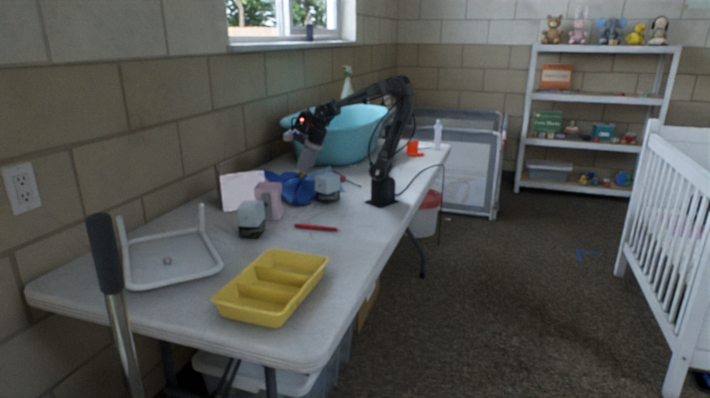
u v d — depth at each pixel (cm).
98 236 52.4
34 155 107.6
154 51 139.2
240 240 128.2
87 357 128.6
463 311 224.3
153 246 124.2
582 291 242.8
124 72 129.4
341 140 191.5
